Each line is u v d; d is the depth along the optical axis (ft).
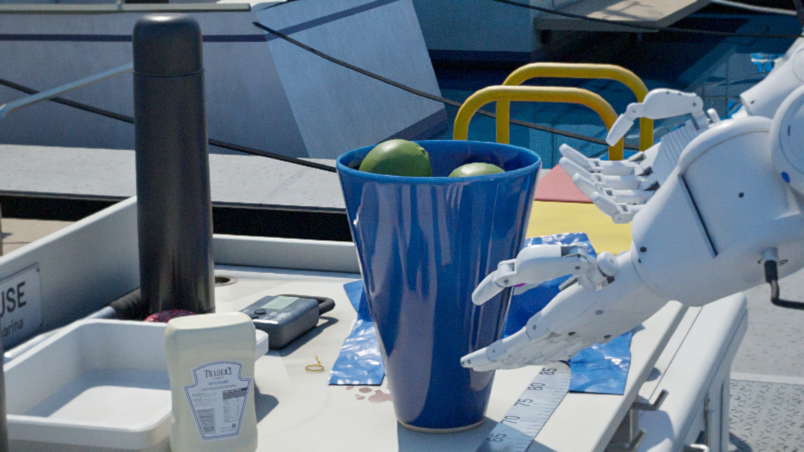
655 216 4.124
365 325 6.250
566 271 4.179
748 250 3.917
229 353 4.675
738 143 4.001
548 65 15.022
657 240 4.108
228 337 4.665
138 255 6.820
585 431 5.268
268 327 6.093
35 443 4.923
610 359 5.893
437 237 4.998
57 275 6.219
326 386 5.718
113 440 4.809
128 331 5.790
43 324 6.142
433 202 4.954
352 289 6.799
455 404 5.224
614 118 13.599
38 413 5.437
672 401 8.431
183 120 6.197
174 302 6.303
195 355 4.643
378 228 5.054
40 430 4.863
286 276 7.093
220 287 6.941
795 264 4.033
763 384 15.058
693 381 8.739
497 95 13.823
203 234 6.312
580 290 4.239
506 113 15.218
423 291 5.073
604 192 5.116
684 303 4.130
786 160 3.889
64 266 6.264
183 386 4.664
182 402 4.673
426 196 4.949
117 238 6.643
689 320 9.730
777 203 3.932
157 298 6.313
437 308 5.089
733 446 13.601
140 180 6.272
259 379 5.799
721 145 4.011
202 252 6.317
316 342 6.198
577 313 4.246
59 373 5.620
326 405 5.534
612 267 4.178
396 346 5.194
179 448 4.703
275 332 6.087
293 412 5.473
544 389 5.642
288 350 6.109
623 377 5.743
